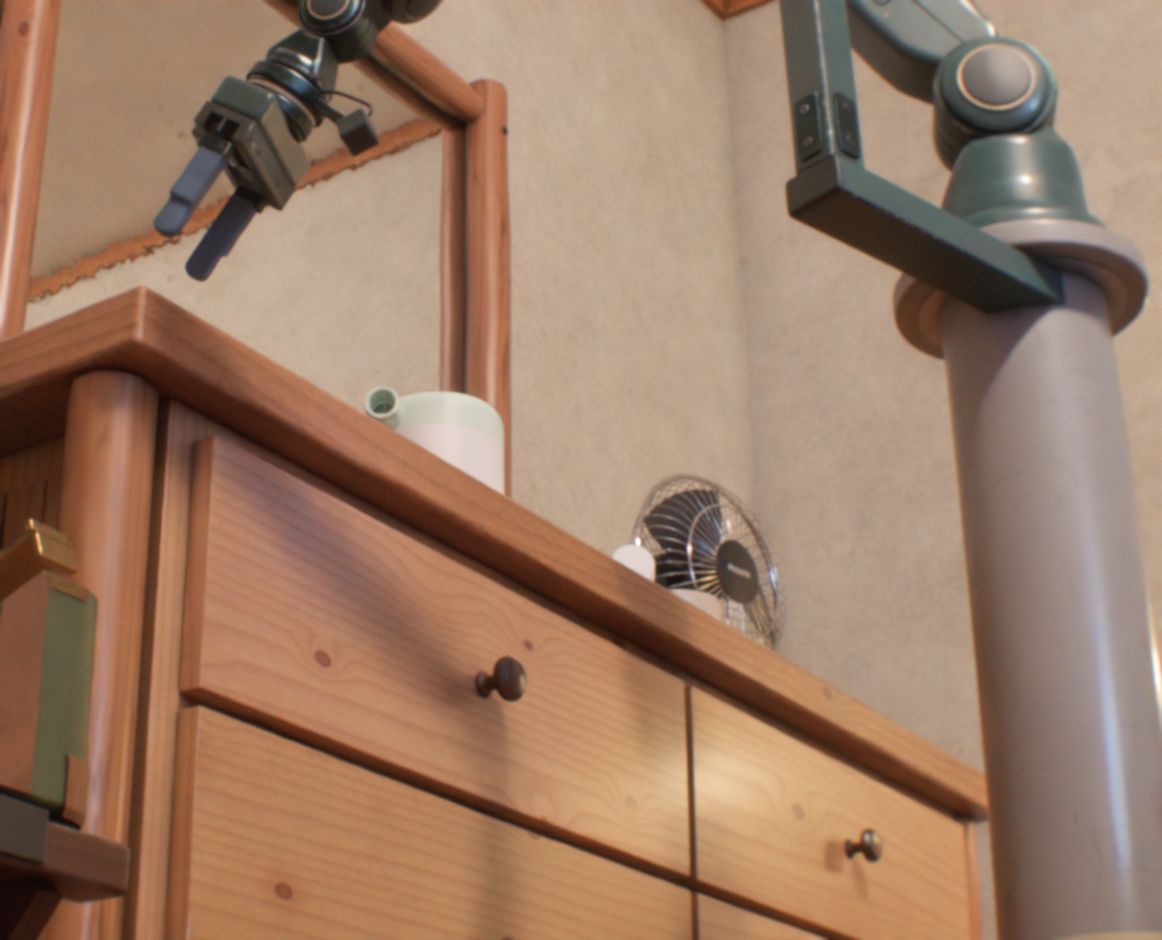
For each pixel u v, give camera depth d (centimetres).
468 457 169.0
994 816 123.2
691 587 242.1
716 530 244.9
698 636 179.7
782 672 191.4
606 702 167.4
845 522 312.0
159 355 131.9
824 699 197.3
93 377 132.9
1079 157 308.6
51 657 110.8
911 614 299.1
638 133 324.4
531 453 272.5
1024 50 143.6
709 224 336.9
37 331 137.1
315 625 139.6
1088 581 124.3
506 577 164.0
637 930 162.3
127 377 133.2
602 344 296.2
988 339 133.7
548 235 291.8
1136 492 283.3
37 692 109.2
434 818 144.6
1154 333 290.2
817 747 201.6
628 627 173.8
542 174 295.2
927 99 150.3
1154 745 120.9
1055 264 133.6
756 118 351.8
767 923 180.0
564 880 155.8
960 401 134.8
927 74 147.5
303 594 139.5
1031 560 126.0
